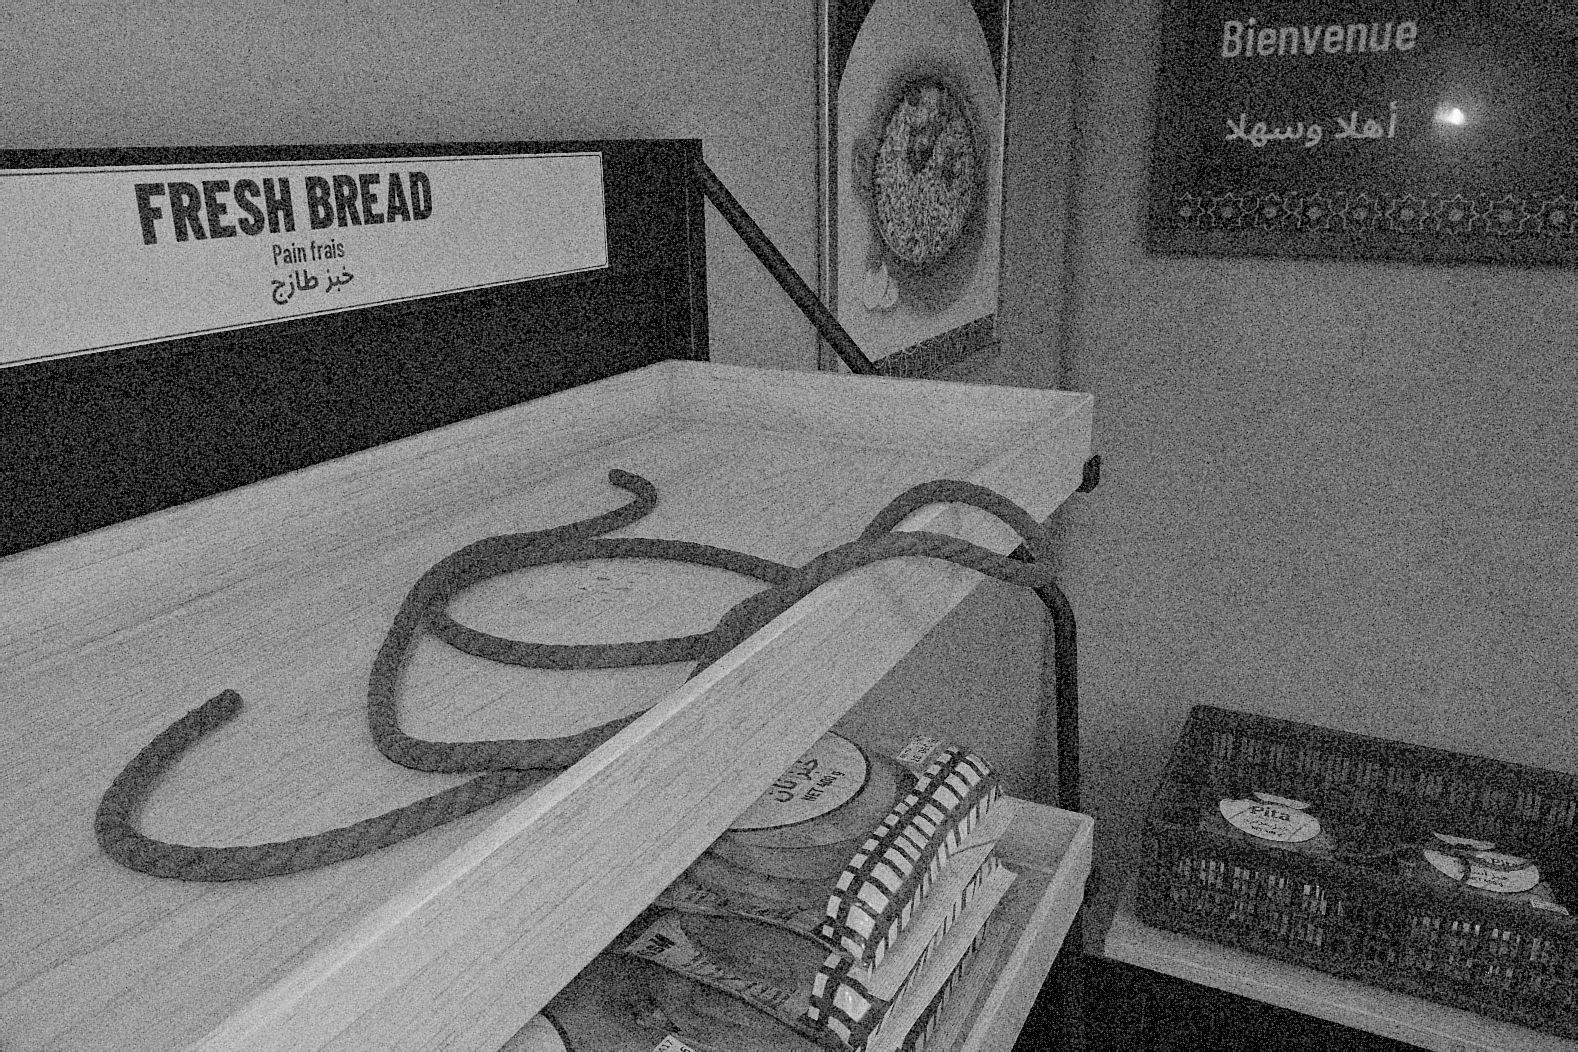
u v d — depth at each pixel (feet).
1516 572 5.955
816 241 3.854
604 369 2.862
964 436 2.736
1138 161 6.233
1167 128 6.073
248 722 1.532
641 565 2.076
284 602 1.930
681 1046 1.756
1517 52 5.359
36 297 1.598
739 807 1.338
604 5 2.753
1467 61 5.452
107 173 1.662
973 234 5.098
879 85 4.073
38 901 1.175
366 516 2.201
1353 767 6.228
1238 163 6.000
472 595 1.949
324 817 1.314
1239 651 6.700
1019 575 1.602
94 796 1.363
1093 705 7.195
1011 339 5.838
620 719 1.457
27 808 1.340
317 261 1.994
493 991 0.985
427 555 2.140
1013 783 6.980
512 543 2.060
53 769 1.423
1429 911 4.994
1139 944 5.486
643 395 2.946
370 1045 0.865
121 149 1.683
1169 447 6.566
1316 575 6.397
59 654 1.720
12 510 1.677
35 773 1.415
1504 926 4.871
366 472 2.187
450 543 2.202
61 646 1.721
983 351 5.360
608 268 2.715
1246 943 5.385
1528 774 5.849
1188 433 6.499
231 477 1.985
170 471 1.885
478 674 1.661
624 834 1.132
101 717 1.551
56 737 1.500
